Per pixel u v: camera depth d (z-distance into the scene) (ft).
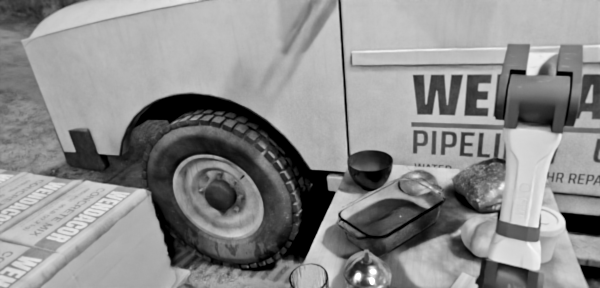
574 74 1.658
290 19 4.572
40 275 4.104
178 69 5.340
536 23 3.820
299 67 4.789
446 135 4.566
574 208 4.498
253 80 5.059
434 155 4.714
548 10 3.745
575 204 4.475
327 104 4.882
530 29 3.857
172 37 5.158
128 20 5.256
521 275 1.894
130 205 5.151
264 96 5.108
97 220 4.818
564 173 4.336
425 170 3.781
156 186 6.407
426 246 2.861
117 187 5.495
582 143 4.150
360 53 4.451
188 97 7.584
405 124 4.663
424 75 4.356
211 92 5.333
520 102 1.699
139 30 5.269
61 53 5.857
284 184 5.645
